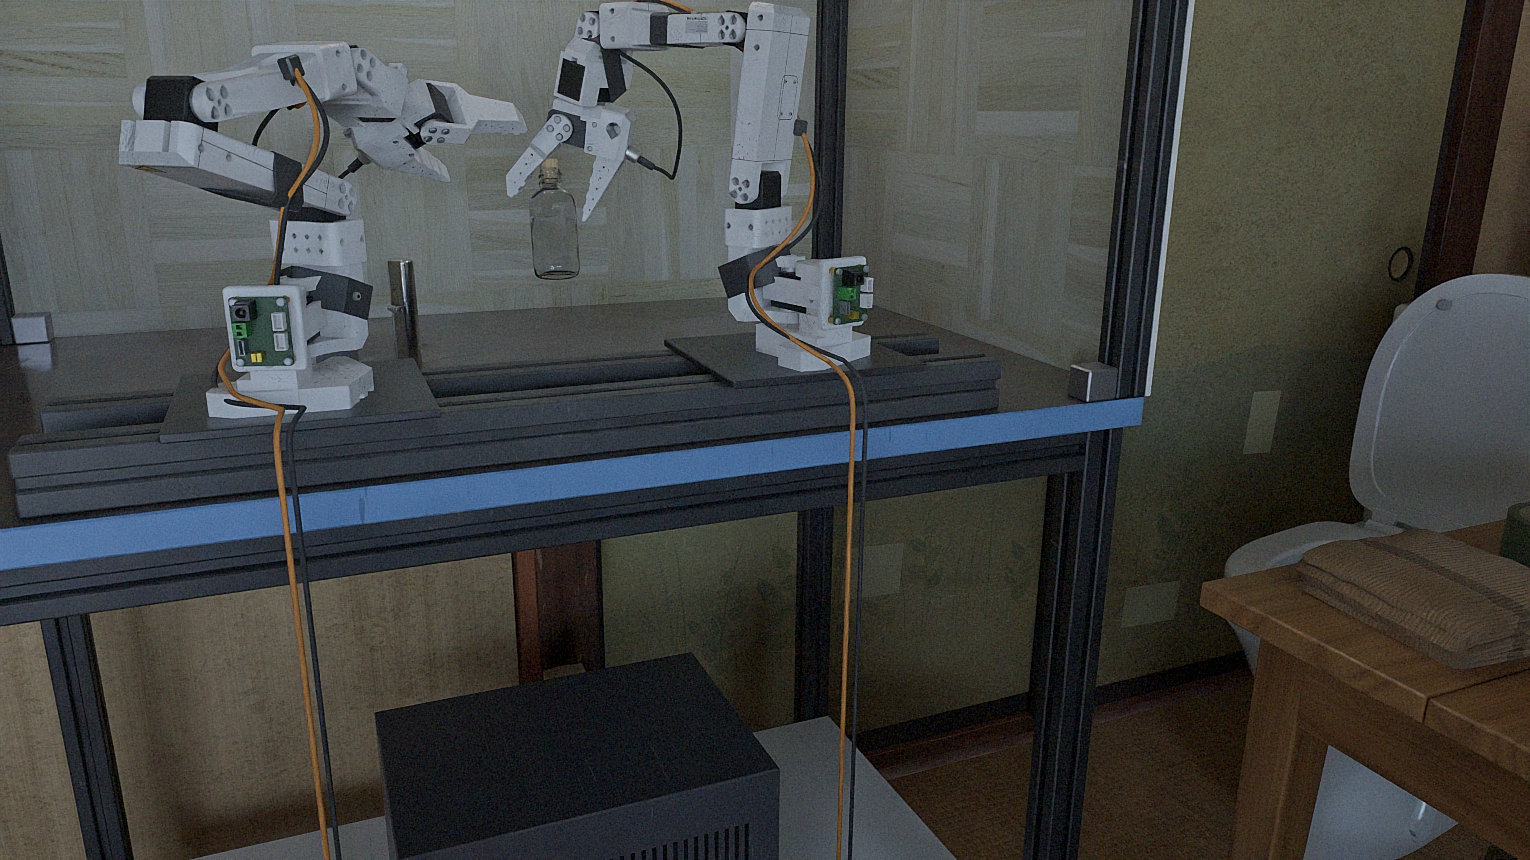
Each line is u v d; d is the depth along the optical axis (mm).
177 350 1062
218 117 610
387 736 1062
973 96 1108
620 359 868
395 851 900
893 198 1276
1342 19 1853
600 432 753
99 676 1203
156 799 1389
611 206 1307
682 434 777
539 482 732
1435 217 2076
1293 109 1861
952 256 1174
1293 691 870
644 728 1080
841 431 816
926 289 1229
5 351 1051
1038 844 1068
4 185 1066
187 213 1134
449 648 1495
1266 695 896
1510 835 719
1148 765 1866
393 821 936
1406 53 1933
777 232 850
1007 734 1954
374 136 786
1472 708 713
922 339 948
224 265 1160
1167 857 1637
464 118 811
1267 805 907
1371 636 810
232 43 1110
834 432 813
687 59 1296
